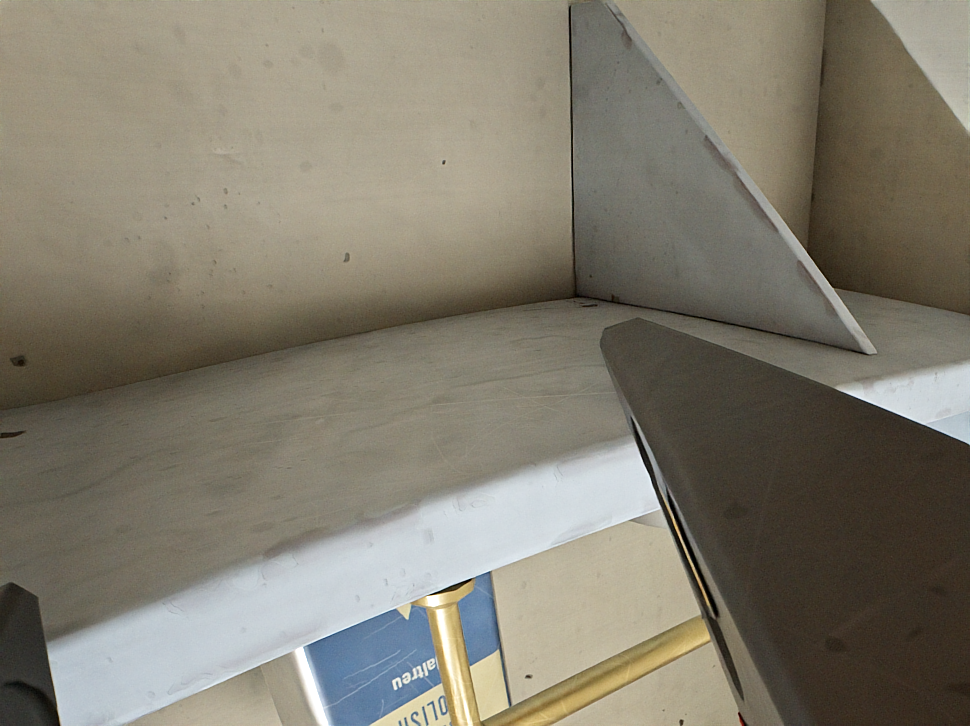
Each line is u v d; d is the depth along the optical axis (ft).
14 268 0.528
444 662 0.467
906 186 1.089
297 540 0.350
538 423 0.501
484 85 0.745
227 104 0.583
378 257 0.763
